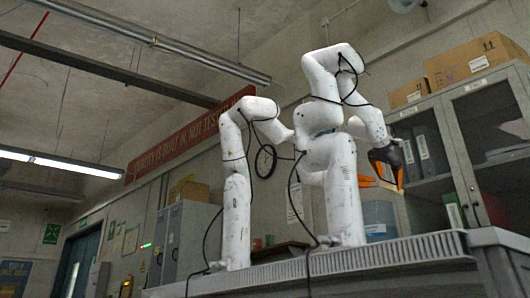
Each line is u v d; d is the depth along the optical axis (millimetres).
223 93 5464
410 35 3372
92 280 6249
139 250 5387
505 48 2418
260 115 1790
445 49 3131
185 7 4622
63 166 6214
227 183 1612
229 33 4988
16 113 6732
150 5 4606
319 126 1349
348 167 1244
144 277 5053
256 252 3696
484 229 825
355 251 988
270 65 4836
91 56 5423
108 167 6511
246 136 4717
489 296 798
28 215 8247
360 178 1775
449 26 3174
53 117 6834
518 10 2815
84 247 7753
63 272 7987
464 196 2222
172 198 4780
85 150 7918
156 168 6236
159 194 5747
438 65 2670
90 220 7584
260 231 4003
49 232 8306
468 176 2240
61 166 6199
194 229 4306
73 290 7431
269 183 4137
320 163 1300
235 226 1526
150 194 6087
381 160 1713
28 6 4657
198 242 4268
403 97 2847
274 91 4597
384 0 3786
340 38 4060
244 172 1741
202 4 4577
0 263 7719
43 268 8012
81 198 7572
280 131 1866
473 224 2146
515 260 817
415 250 880
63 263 8048
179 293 1468
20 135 7402
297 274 1096
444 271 875
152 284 4299
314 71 1407
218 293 1345
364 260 964
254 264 3914
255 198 4225
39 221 8301
